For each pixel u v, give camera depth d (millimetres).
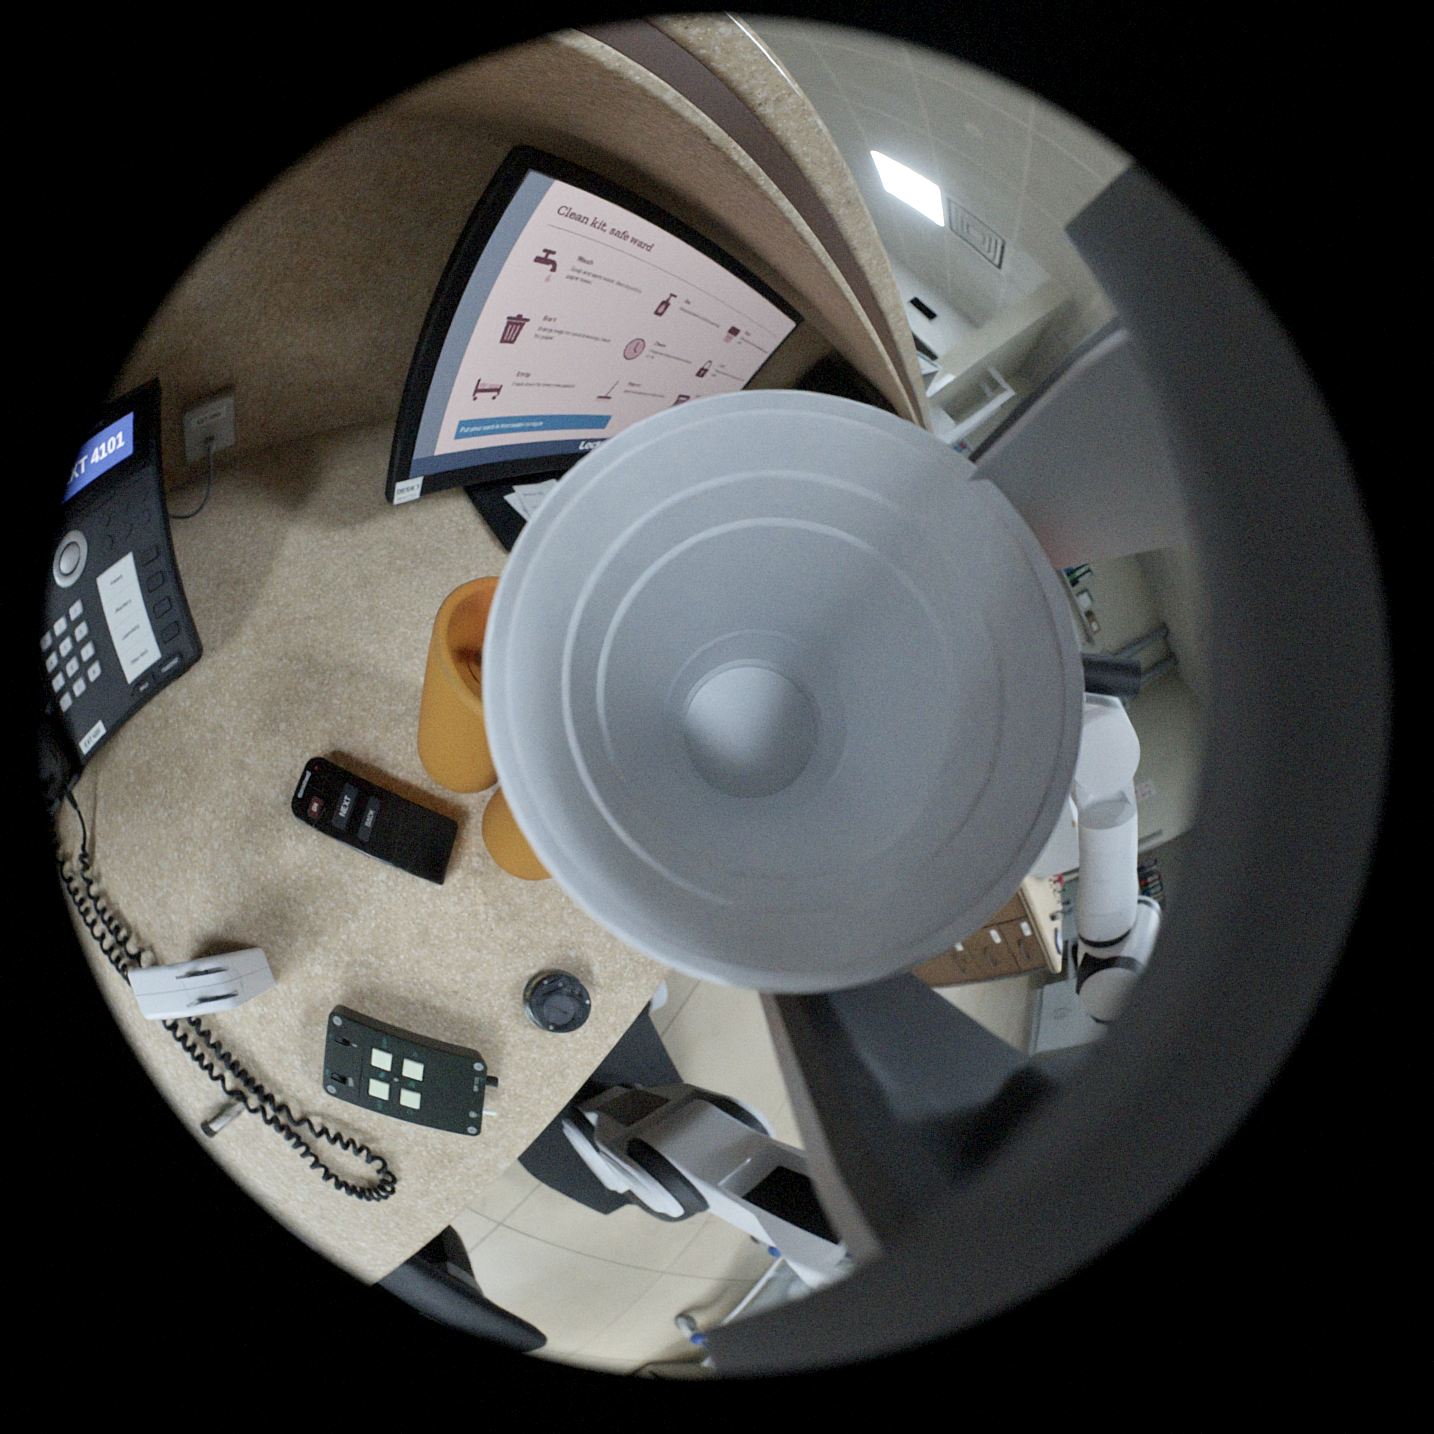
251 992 76
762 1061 1032
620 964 276
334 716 215
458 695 160
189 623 114
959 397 2330
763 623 122
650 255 194
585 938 271
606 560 62
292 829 166
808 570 92
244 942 106
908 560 72
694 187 111
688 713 153
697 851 68
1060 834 1044
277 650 193
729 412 54
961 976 1390
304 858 165
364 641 249
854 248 127
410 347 264
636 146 68
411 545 305
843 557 82
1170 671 2952
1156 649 3011
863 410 52
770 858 76
